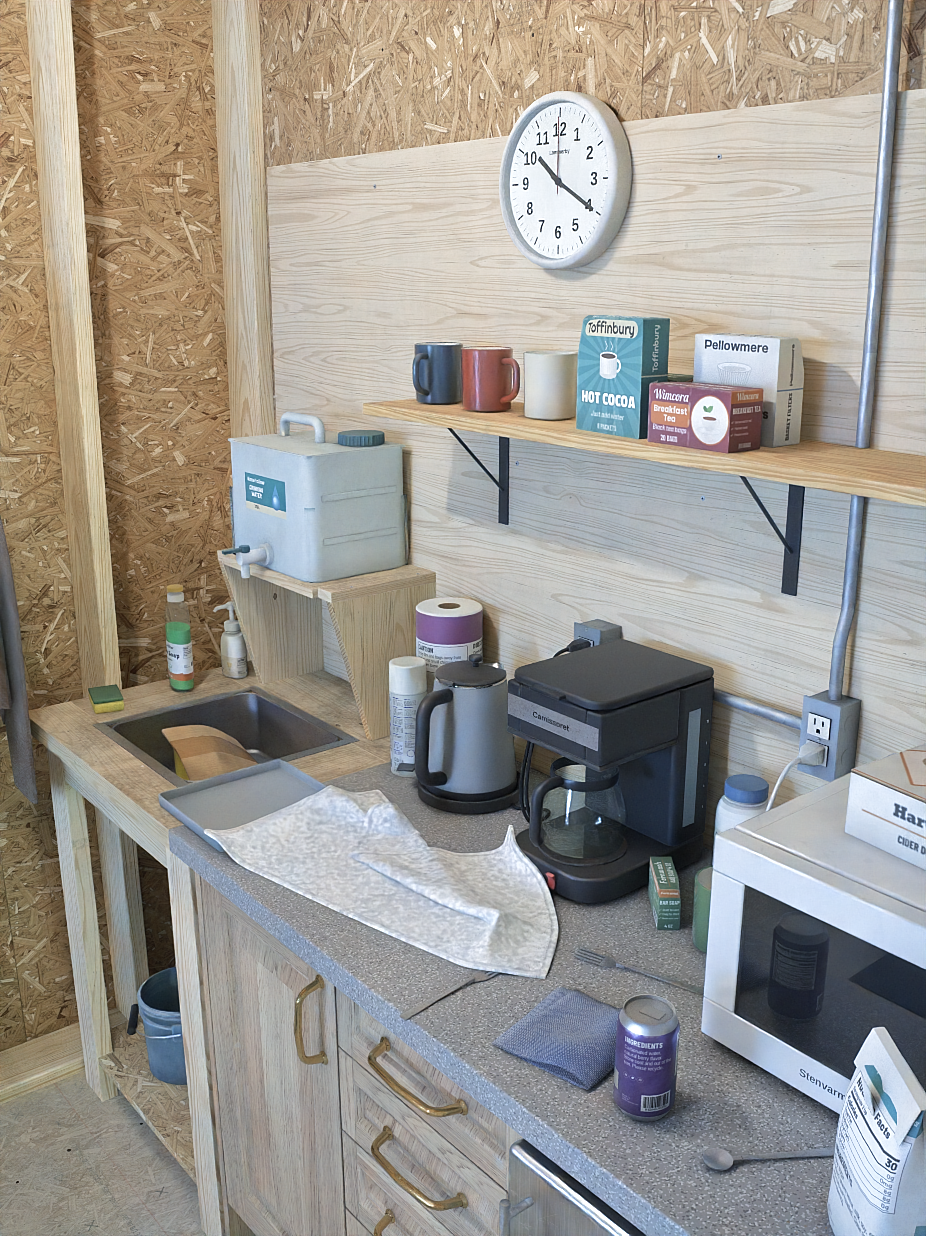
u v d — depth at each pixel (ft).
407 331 7.196
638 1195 3.724
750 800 5.351
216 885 5.845
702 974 4.923
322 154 7.634
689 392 4.823
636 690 5.292
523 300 6.357
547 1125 4.043
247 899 5.590
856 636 5.113
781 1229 3.574
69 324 7.664
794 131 4.894
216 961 6.362
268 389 8.604
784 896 4.033
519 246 6.109
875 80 4.615
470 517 7.044
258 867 5.787
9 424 7.926
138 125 8.023
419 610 6.884
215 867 5.819
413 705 6.737
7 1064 8.721
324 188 7.607
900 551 4.873
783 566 5.332
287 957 5.671
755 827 4.274
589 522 6.272
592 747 5.210
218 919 6.234
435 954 5.072
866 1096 3.338
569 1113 4.100
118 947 9.115
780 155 4.968
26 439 8.022
